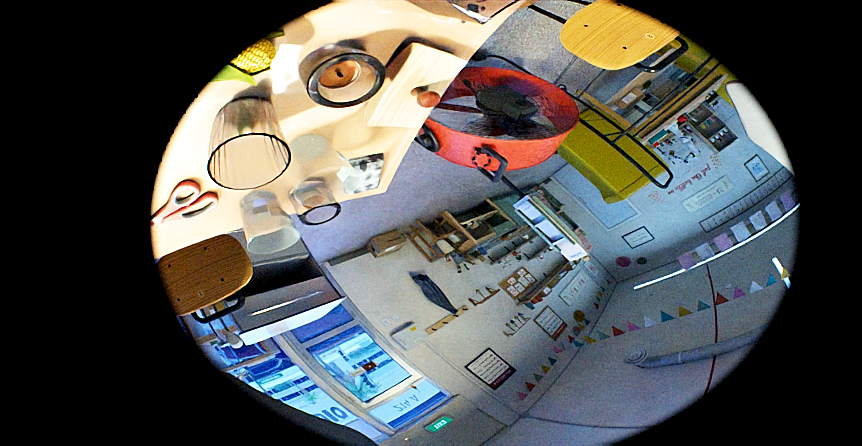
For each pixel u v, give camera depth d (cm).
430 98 20.5
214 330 35.2
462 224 348.5
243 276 38.1
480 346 270.0
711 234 344.1
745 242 223.8
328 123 22.1
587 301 425.6
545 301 375.6
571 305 397.5
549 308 367.6
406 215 268.6
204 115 9.5
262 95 12.9
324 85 14.9
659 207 403.9
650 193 406.1
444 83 22.5
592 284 469.9
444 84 22.7
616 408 142.9
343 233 213.3
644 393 143.8
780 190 202.6
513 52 97.6
